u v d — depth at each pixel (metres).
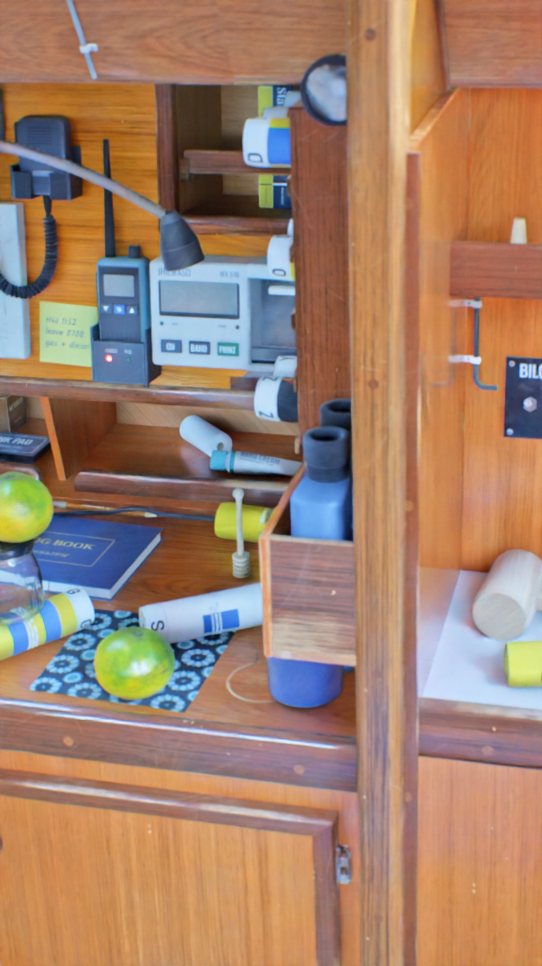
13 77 1.508
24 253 1.831
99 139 1.779
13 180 1.779
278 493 1.945
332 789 1.458
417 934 1.503
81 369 1.873
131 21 1.422
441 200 1.354
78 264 1.832
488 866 1.449
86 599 1.672
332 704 1.541
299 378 1.473
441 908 1.484
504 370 1.588
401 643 1.338
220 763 1.478
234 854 1.530
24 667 1.626
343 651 1.345
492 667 1.517
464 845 1.445
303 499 1.310
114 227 1.807
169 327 1.768
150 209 1.592
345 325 1.439
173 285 1.751
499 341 1.576
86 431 2.110
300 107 1.365
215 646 1.648
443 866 1.462
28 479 1.583
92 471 2.004
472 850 1.446
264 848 1.517
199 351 1.764
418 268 1.215
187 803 1.511
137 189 1.786
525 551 1.609
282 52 1.417
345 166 1.375
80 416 2.084
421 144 1.227
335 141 1.367
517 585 1.549
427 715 1.395
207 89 1.862
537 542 1.661
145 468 2.077
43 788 1.547
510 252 1.416
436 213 1.331
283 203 1.824
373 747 1.375
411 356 1.247
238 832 1.517
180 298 1.753
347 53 1.126
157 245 1.800
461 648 1.552
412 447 1.281
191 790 1.526
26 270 1.841
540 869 1.435
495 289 1.435
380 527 1.280
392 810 1.400
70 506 1.968
